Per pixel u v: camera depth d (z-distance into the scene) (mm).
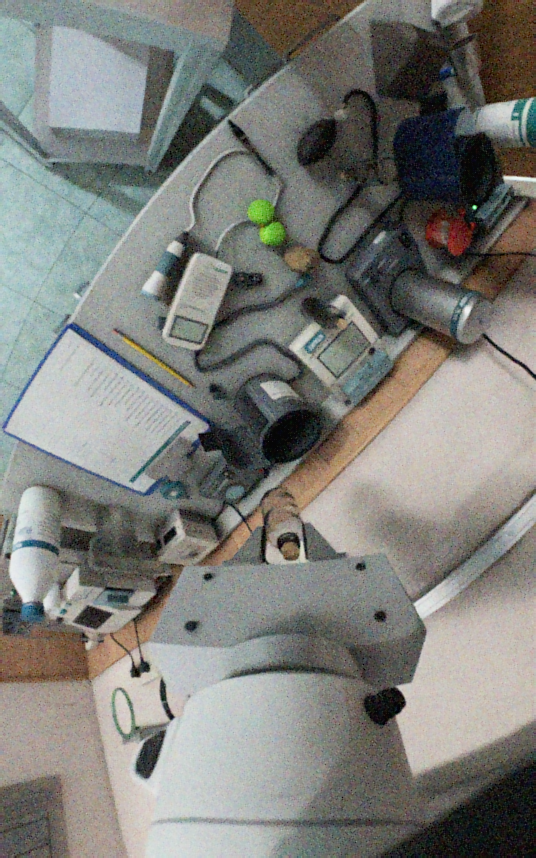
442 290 384
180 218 314
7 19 297
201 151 266
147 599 728
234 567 176
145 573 684
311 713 63
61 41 314
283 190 333
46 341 1002
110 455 491
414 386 521
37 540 378
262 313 450
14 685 729
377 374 522
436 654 335
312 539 220
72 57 348
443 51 187
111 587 639
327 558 185
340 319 403
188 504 666
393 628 109
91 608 657
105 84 423
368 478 537
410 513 458
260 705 67
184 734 66
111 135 545
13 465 415
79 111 445
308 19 348
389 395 559
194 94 278
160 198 288
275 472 665
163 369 442
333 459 597
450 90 271
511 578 310
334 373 516
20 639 888
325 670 90
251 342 476
